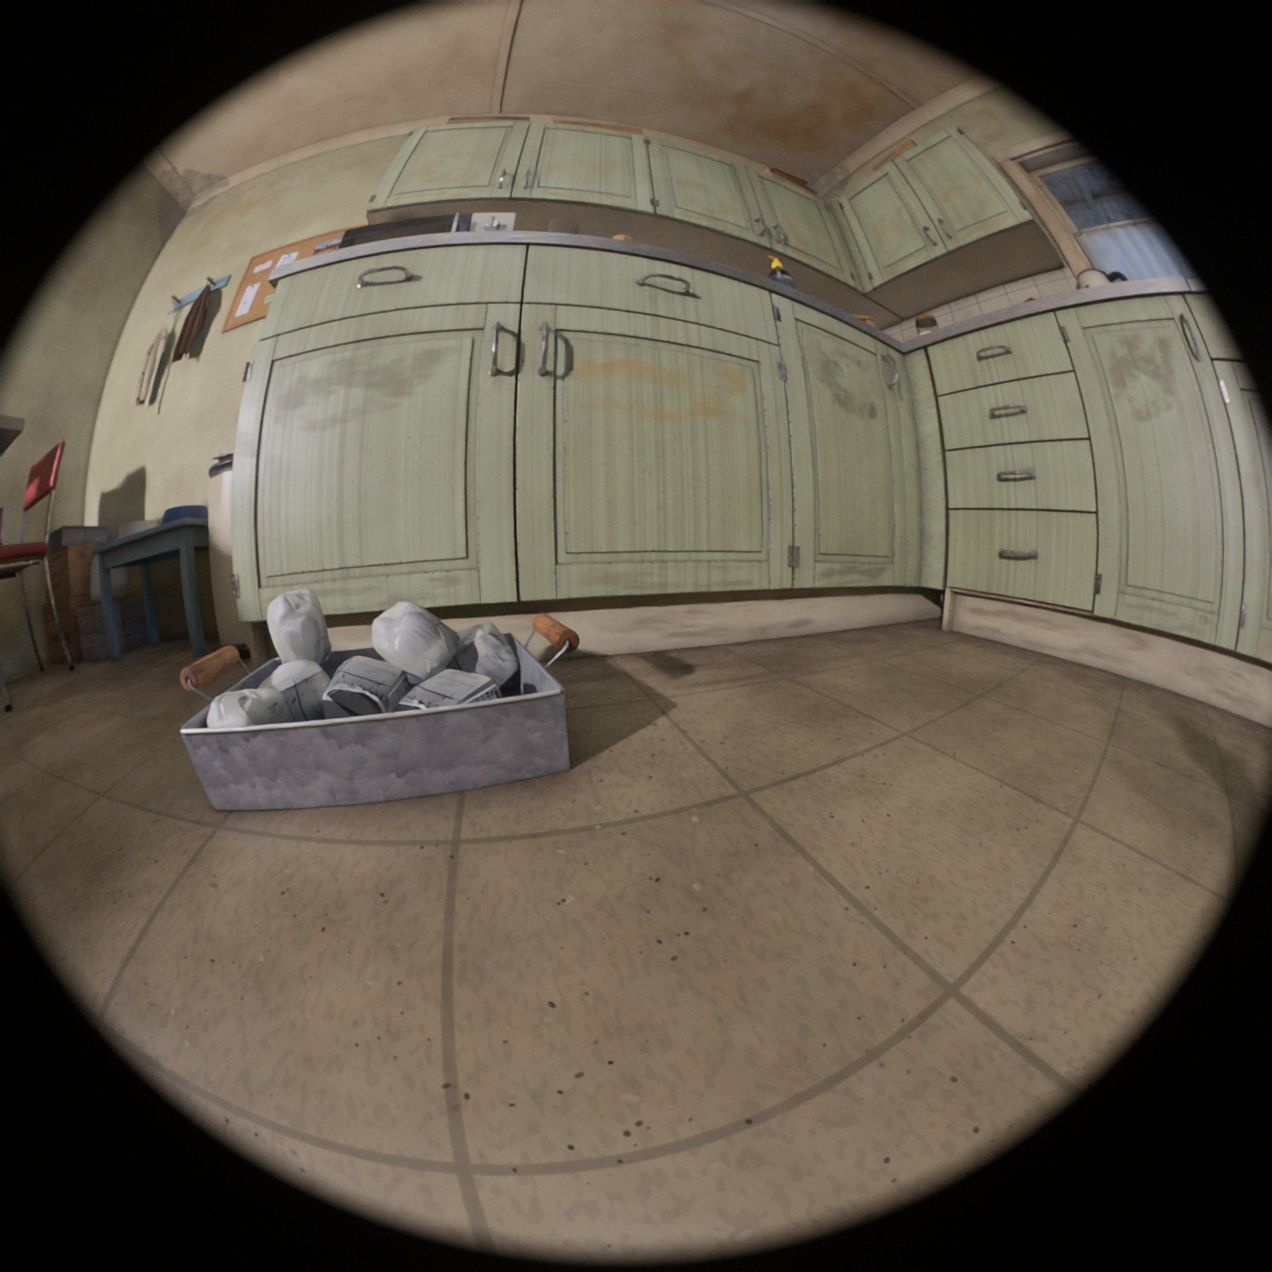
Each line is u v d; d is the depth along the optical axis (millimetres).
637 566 654
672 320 579
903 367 755
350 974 103
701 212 763
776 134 659
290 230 565
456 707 279
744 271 580
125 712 275
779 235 844
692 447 641
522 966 135
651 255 527
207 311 553
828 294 1064
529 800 289
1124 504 283
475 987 117
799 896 174
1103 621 388
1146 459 196
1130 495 262
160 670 498
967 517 708
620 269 529
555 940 155
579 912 177
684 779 319
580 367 561
